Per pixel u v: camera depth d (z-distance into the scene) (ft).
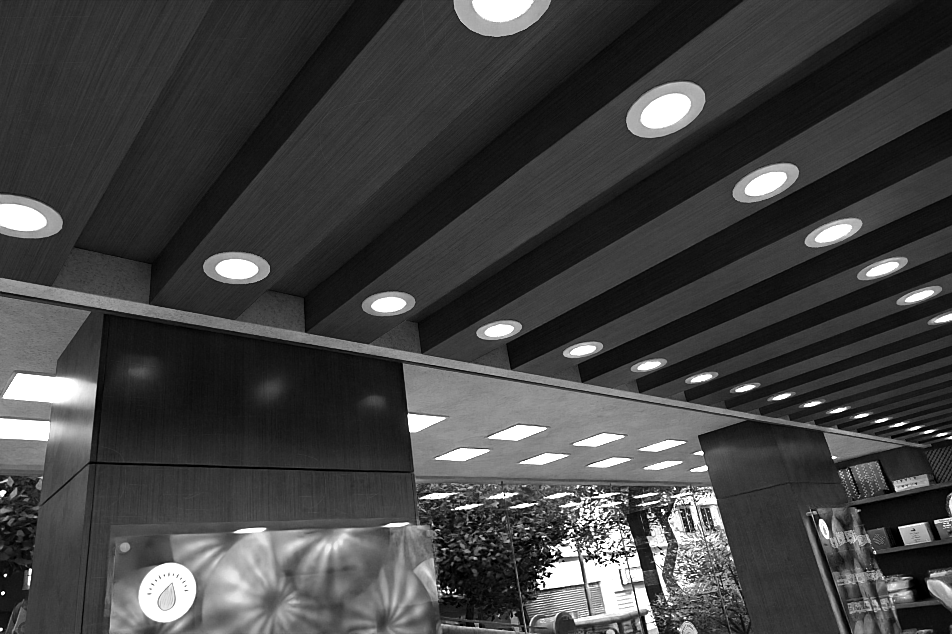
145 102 3.007
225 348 5.306
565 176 4.025
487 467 13.162
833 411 11.993
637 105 3.497
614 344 6.956
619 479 17.272
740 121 4.278
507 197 4.144
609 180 4.132
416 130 3.450
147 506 4.441
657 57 3.275
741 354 7.948
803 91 3.994
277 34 3.178
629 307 6.214
